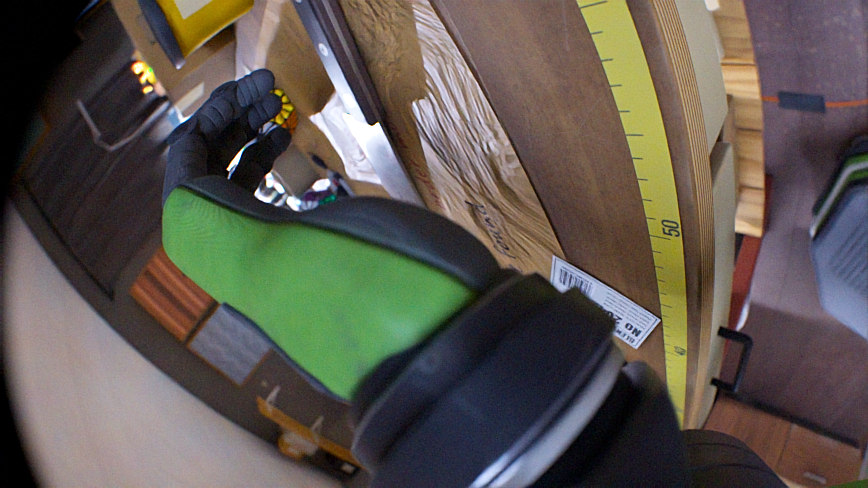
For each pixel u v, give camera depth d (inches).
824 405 42.20
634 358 9.53
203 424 72.40
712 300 6.72
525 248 9.00
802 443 44.88
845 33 11.29
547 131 5.37
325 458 116.44
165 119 54.54
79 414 28.95
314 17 5.05
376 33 5.65
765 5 15.57
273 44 8.51
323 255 2.15
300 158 16.64
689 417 9.85
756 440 51.58
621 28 3.09
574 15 3.31
